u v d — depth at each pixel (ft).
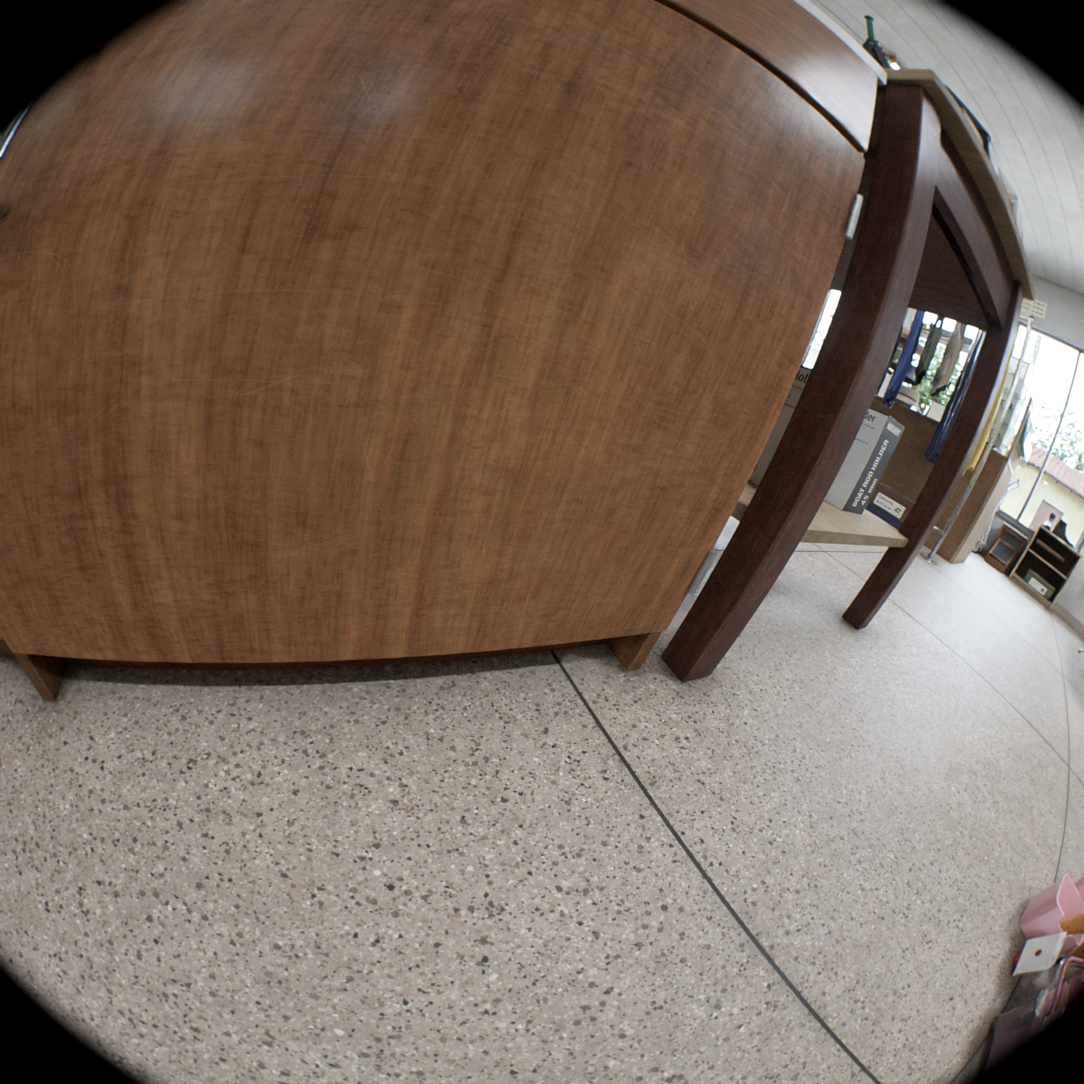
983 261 0.984
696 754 1.284
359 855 0.738
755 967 0.603
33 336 0.267
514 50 0.305
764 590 1.423
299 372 0.557
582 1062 0.356
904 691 1.901
